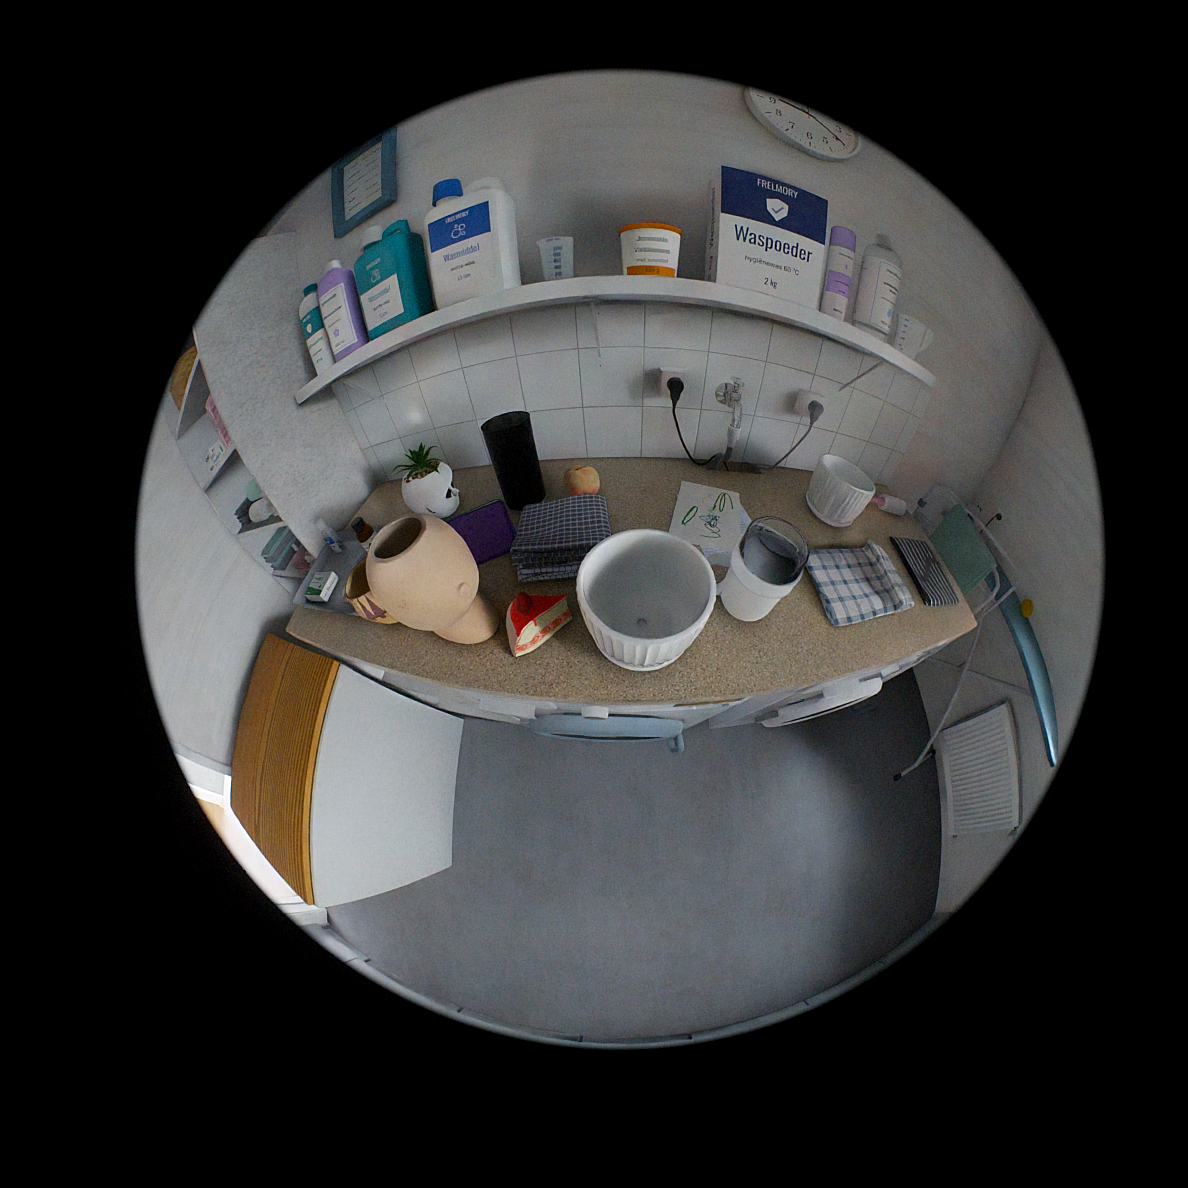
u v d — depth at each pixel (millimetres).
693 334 469
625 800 861
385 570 229
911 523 578
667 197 226
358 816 319
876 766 760
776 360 487
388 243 149
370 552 241
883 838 475
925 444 549
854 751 851
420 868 413
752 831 714
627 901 543
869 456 640
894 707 936
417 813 554
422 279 252
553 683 352
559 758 977
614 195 227
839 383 492
